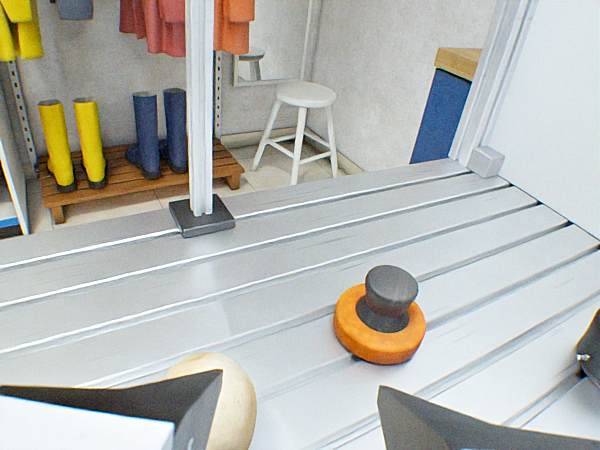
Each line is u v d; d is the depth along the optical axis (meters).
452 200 0.592
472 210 0.563
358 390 0.320
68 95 1.798
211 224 0.455
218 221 0.460
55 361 0.309
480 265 0.465
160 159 1.972
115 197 1.856
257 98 2.285
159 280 0.394
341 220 0.508
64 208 1.750
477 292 0.428
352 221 0.511
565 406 0.322
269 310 0.379
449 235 0.508
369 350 0.332
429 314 0.395
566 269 0.477
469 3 1.406
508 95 0.617
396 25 1.730
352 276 0.428
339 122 2.239
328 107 1.956
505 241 0.511
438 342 0.368
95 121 1.550
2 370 0.296
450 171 0.654
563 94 0.542
